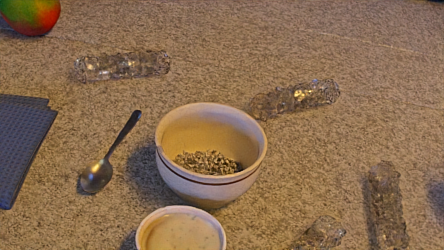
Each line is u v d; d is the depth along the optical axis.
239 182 0.508
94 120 0.621
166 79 0.690
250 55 0.748
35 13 0.688
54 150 0.580
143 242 0.473
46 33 0.737
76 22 0.764
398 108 0.699
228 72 0.714
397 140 0.652
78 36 0.739
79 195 0.539
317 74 0.733
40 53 0.703
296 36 0.797
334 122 0.664
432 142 0.656
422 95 0.726
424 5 0.922
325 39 0.800
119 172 0.568
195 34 0.771
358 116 0.677
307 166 0.604
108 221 0.520
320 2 0.881
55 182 0.548
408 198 0.583
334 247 0.526
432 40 0.837
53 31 0.742
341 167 0.608
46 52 0.705
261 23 0.812
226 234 0.525
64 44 0.722
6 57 0.689
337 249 0.524
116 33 0.753
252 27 0.801
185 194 0.513
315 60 0.757
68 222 0.514
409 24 0.865
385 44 0.810
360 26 0.840
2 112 0.601
